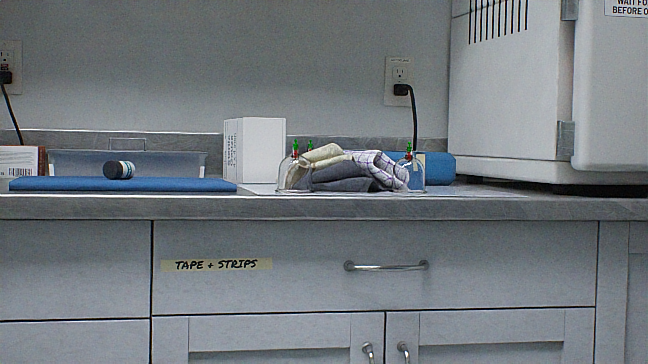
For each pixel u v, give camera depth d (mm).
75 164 1790
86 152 1788
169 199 1425
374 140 2131
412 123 2169
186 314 1489
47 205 1385
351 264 1513
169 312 1467
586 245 1621
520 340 1602
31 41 1975
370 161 1622
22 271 1415
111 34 2011
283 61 2096
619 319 1642
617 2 1573
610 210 1590
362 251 1532
